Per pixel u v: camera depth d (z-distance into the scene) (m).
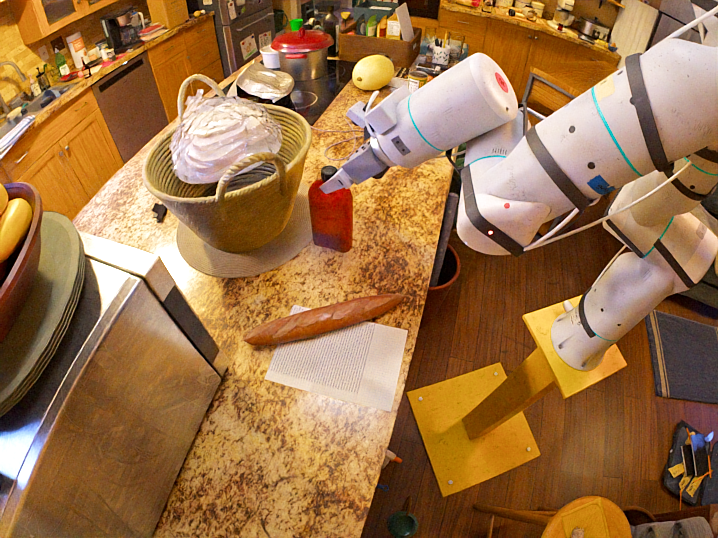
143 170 0.648
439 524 1.190
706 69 0.155
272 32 3.455
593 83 1.468
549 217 0.368
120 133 2.205
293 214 0.881
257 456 0.548
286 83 1.198
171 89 2.561
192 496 0.498
